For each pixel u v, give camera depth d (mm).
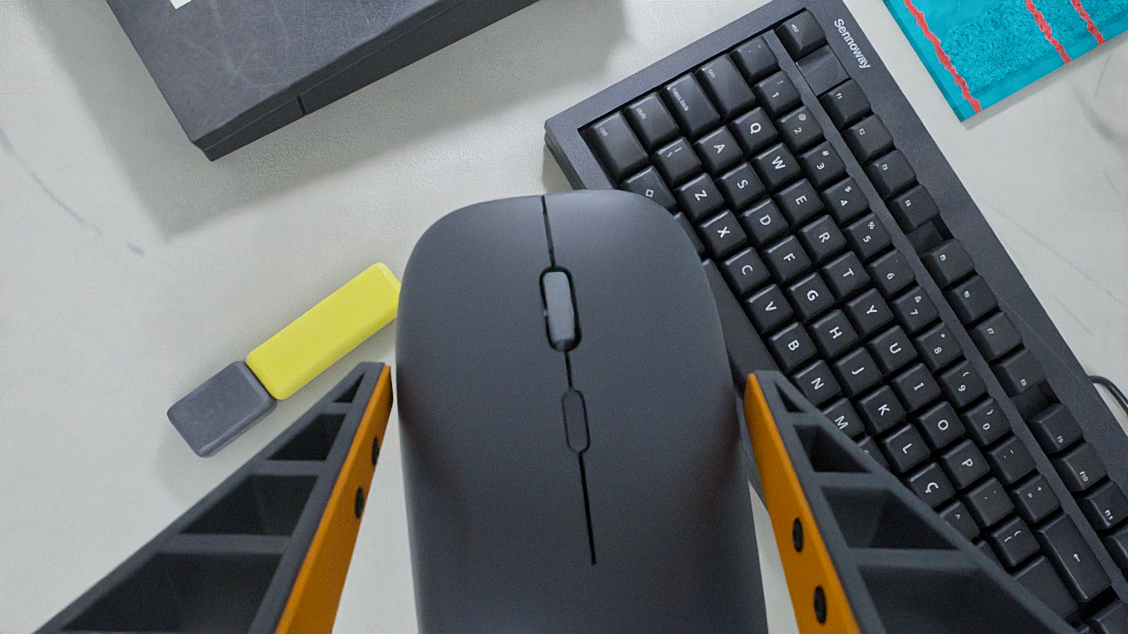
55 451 322
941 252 359
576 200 139
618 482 118
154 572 93
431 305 130
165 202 346
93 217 340
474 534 118
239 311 342
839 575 93
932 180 370
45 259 334
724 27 372
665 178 358
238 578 96
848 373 347
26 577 312
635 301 128
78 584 314
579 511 117
